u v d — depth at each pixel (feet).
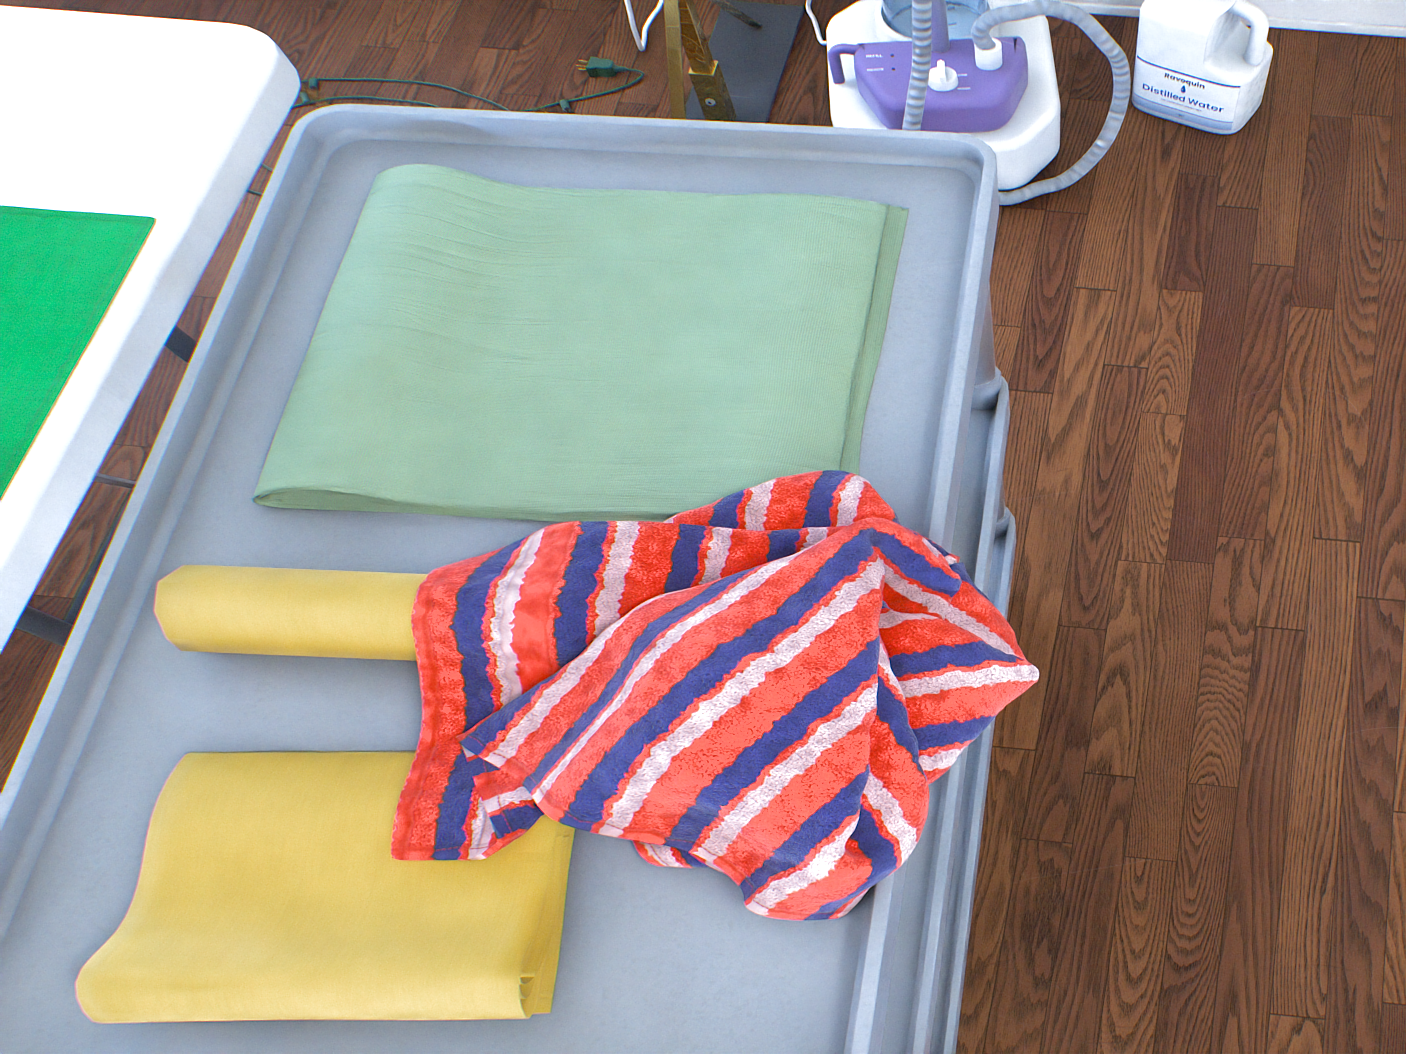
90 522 5.697
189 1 6.979
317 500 2.646
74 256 3.341
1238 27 6.333
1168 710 5.386
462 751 2.387
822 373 2.753
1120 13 6.974
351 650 2.414
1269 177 6.549
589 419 2.720
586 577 2.401
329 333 2.750
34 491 3.071
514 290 2.853
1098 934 5.011
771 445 2.671
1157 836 5.169
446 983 2.144
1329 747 5.327
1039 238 6.379
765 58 6.813
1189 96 6.463
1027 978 4.941
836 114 6.156
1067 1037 4.855
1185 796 5.237
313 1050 2.228
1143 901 5.064
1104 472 5.845
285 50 6.841
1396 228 6.424
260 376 2.783
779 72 6.774
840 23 6.384
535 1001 2.228
